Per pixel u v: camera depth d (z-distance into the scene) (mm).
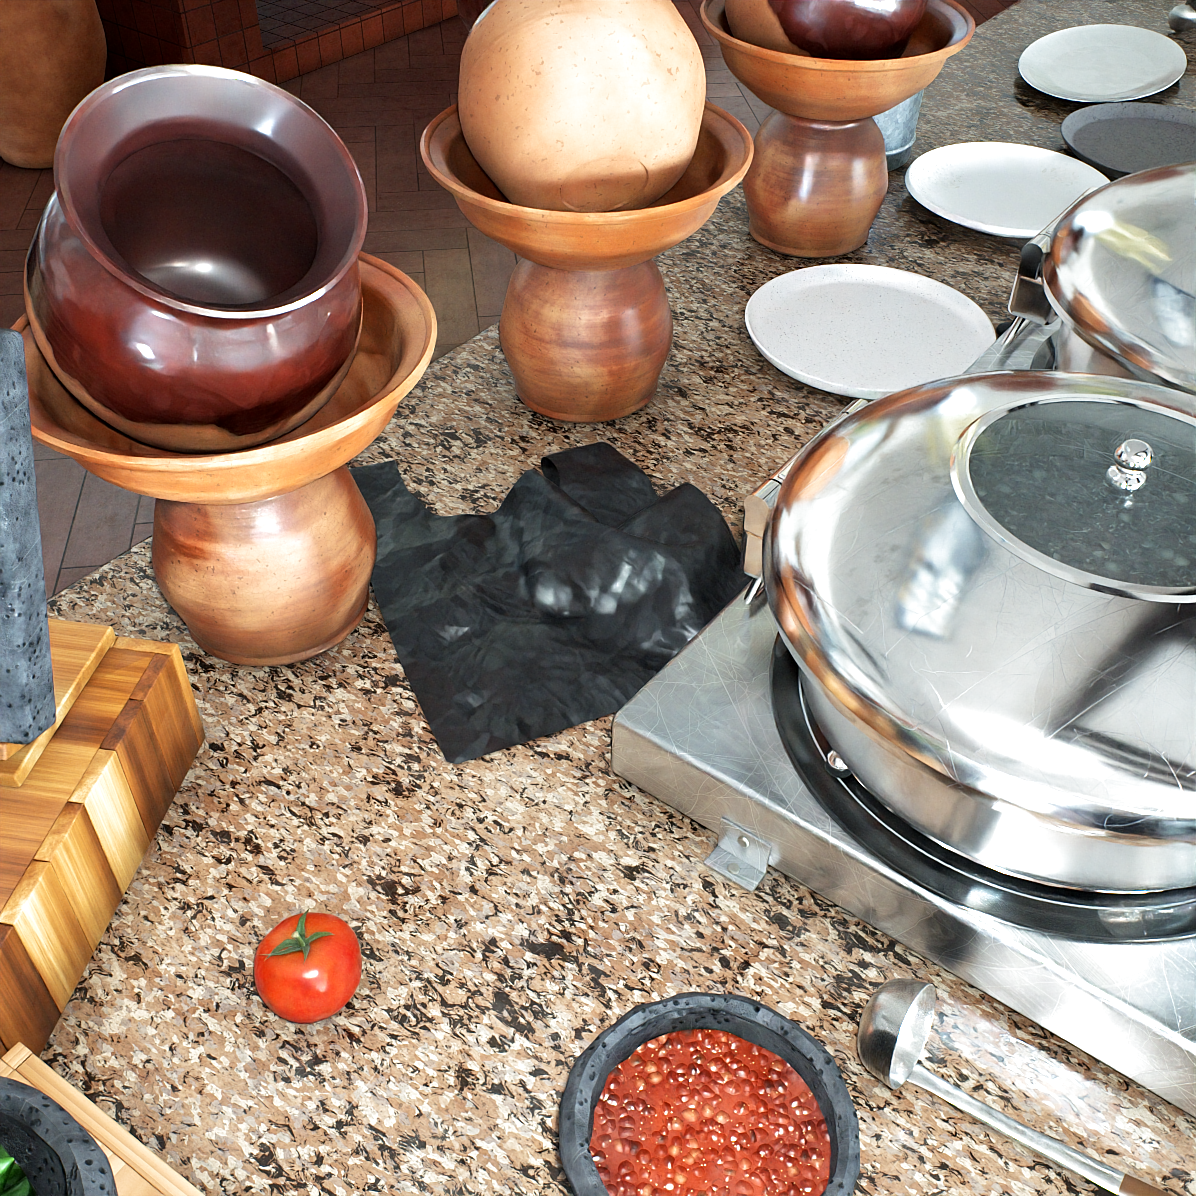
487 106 1078
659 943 835
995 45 2099
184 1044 778
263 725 972
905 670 707
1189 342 982
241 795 921
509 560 1115
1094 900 777
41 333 824
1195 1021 722
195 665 1018
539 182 1104
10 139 3731
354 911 850
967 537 741
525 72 1047
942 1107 755
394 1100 754
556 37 1036
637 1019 693
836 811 825
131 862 862
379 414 836
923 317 1423
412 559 1105
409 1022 791
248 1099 753
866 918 832
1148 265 1029
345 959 776
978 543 736
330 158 823
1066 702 674
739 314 1440
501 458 1230
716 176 1178
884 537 759
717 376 1343
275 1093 756
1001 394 855
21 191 3724
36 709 777
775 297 1450
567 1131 646
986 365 1236
